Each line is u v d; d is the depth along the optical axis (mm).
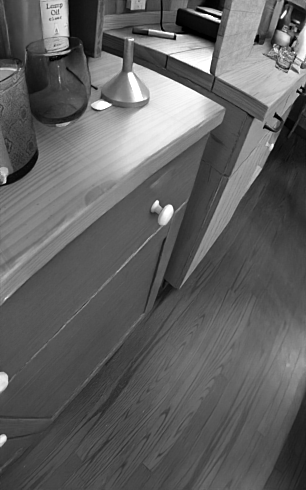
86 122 301
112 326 662
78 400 874
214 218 752
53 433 793
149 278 694
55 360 444
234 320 1117
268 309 1163
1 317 222
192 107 356
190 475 755
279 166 1868
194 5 809
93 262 329
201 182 661
